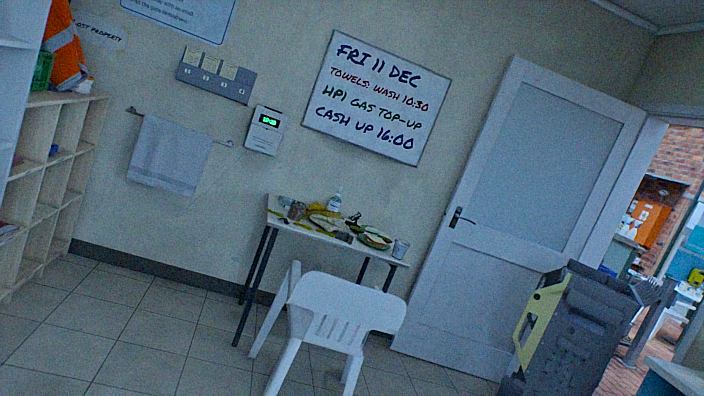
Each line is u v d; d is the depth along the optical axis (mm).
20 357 1953
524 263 3177
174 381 2153
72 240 2882
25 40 1653
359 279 3154
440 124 3075
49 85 2216
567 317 2867
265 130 2797
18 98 1699
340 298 1942
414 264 3288
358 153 3035
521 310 3266
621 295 2458
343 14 2816
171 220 2948
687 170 8981
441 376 3155
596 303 2362
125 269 2960
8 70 1672
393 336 3244
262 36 2774
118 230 2911
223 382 2272
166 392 2068
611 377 4387
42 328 2168
